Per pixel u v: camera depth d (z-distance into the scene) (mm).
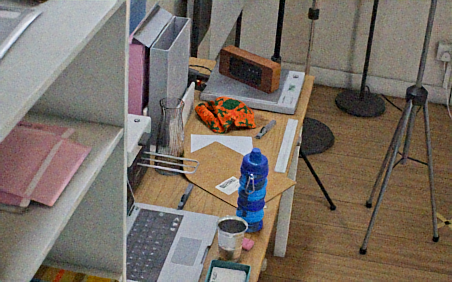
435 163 3947
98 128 1558
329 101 4411
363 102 4362
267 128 2589
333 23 4401
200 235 2114
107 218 1679
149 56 2409
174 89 2455
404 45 4373
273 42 4524
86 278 1715
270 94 2736
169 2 3345
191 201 2258
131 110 2421
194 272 1989
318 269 3225
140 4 2499
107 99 1549
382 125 4228
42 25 1298
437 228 3500
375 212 3264
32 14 1315
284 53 4540
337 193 3681
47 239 1267
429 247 3384
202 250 2063
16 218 1306
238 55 2761
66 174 1412
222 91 2732
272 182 2355
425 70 4413
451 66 4354
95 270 1740
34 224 1297
